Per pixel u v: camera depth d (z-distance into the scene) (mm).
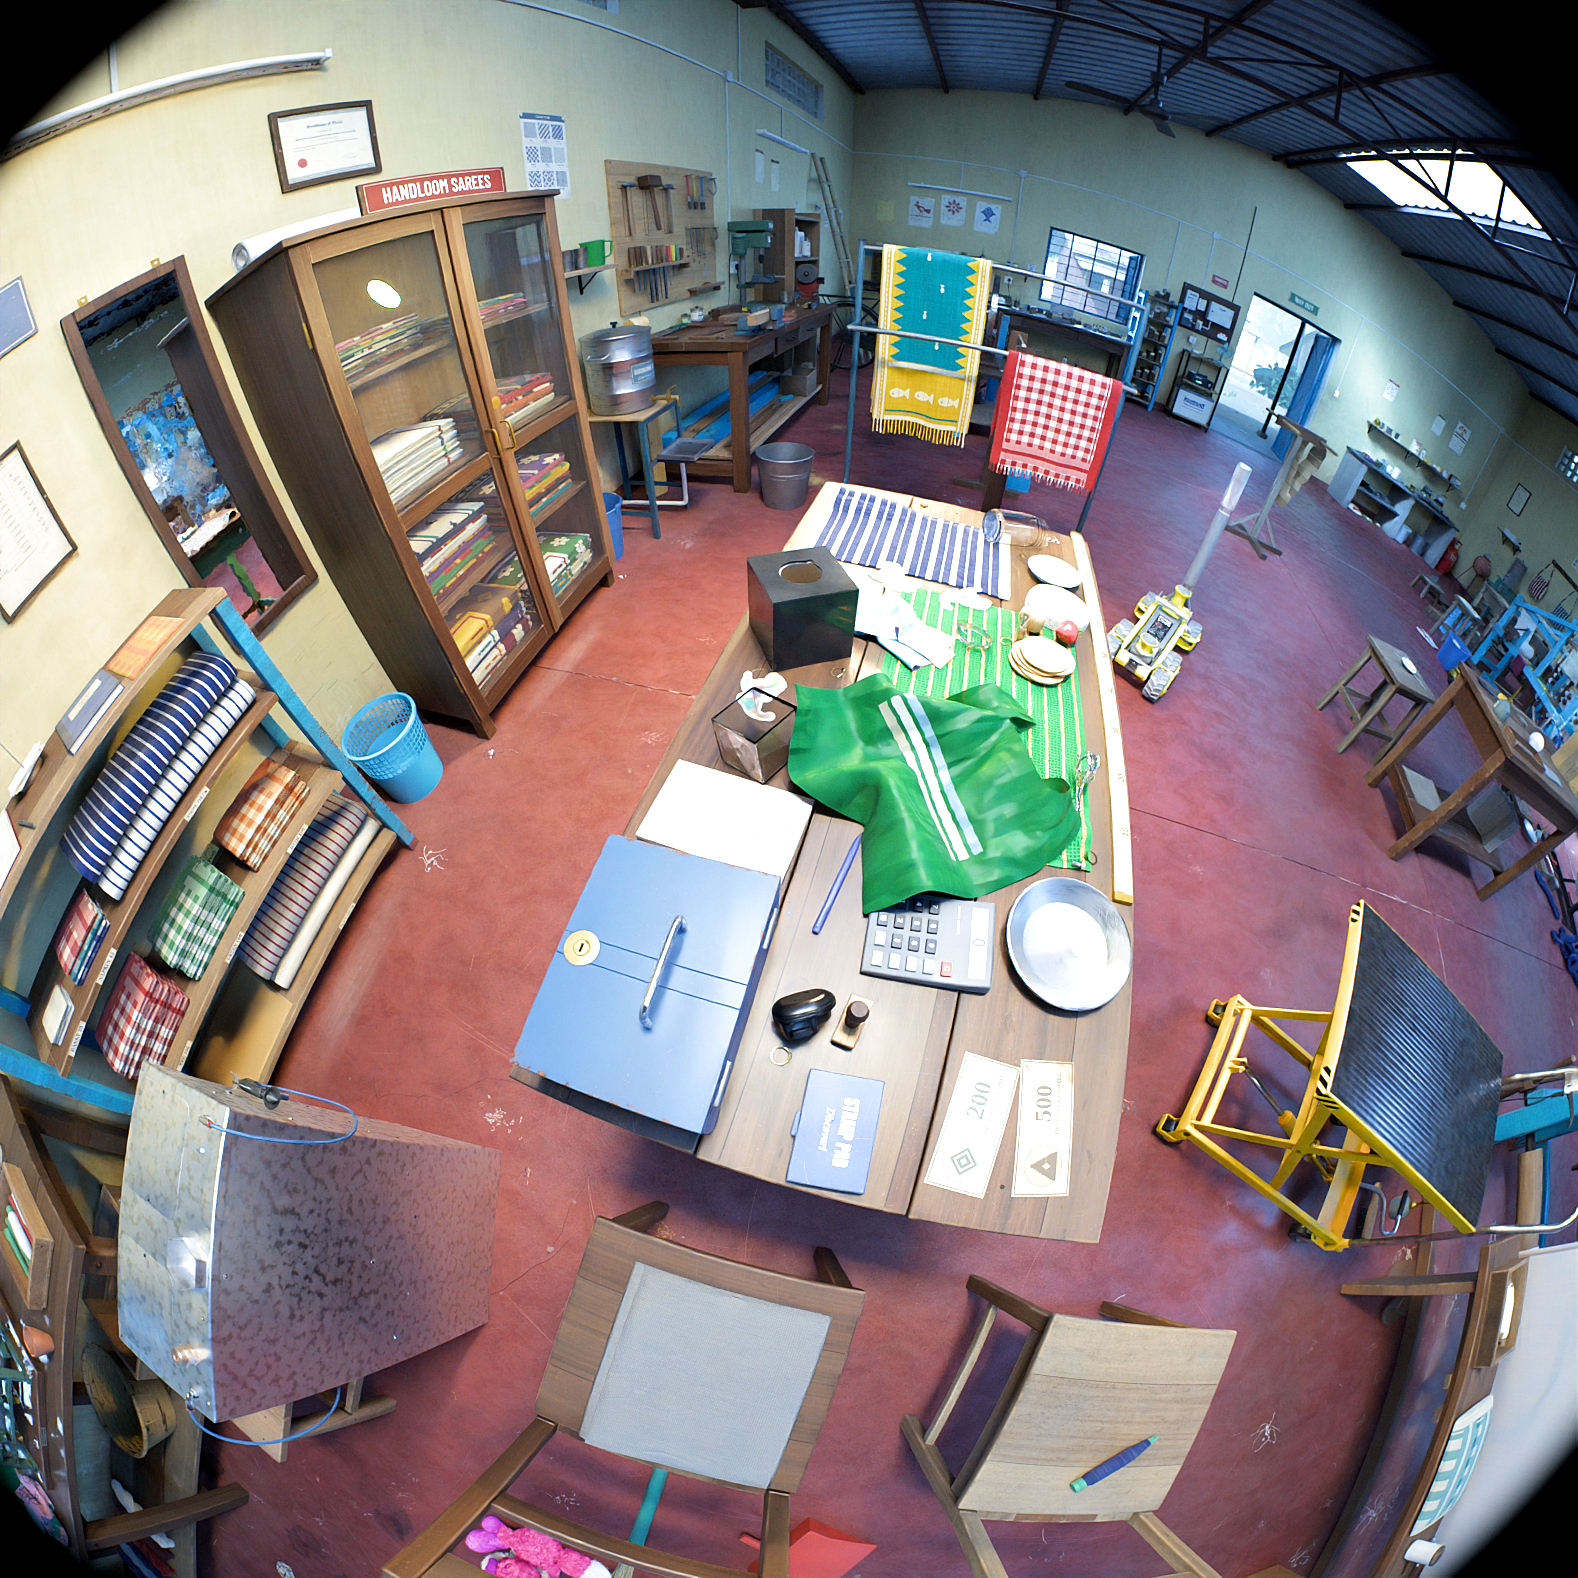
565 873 1518
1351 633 2418
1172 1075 1172
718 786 727
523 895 1480
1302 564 2882
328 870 1258
